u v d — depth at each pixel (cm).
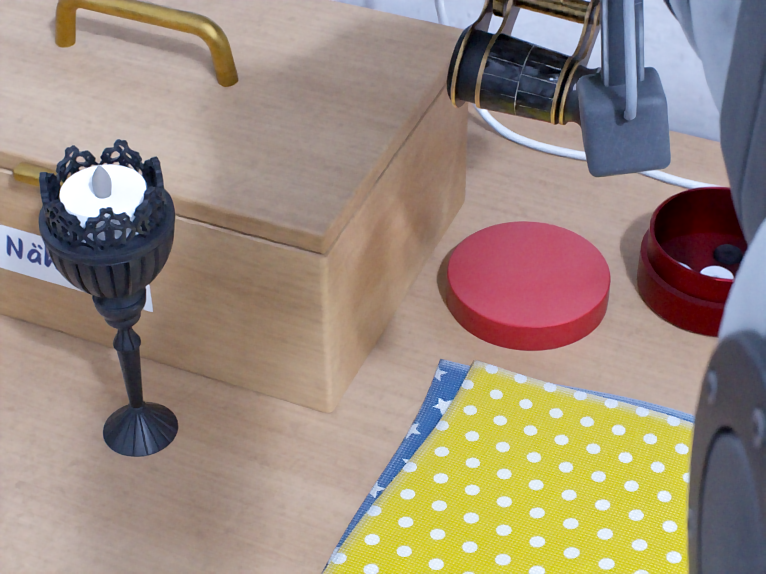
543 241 79.0
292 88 73.3
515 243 78.9
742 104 17.3
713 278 73.8
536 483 68.6
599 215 83.1
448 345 75.6
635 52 42.9
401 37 76.6
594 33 58.6
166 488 68.8
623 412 71.8
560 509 67.5
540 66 57.2
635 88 43.0
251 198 67.0
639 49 44.6
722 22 18.4
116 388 73.6
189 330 72.4
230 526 67.1
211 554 66.0
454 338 76.0
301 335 69.5
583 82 45.5
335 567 65.2
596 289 76.2
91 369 74.5
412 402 72.7
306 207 66.5
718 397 13.2
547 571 64.9
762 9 16.5
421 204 76.7
